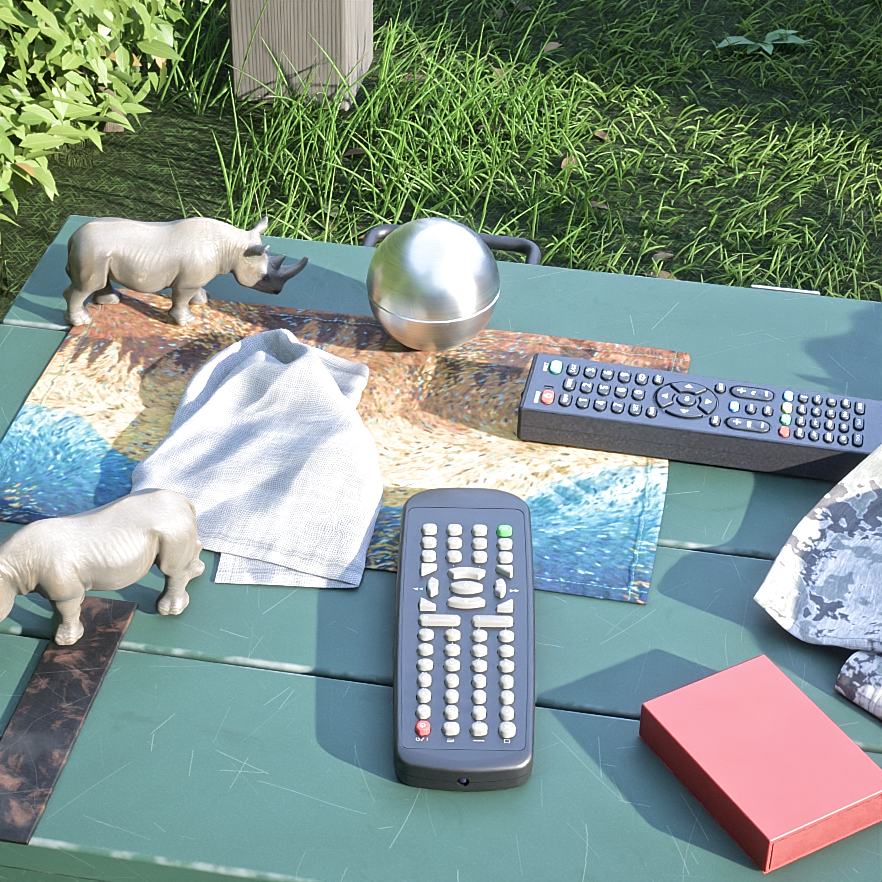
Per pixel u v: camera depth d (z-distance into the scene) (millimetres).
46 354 1161
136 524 953
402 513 1024
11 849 878
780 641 980
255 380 1105
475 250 1130
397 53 2731
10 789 893
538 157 2490
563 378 1106
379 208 2409
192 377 1119
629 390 1099
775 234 2376
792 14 2842
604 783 904
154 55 2385
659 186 2460
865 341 1184
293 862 866
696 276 2301
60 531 944
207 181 2455
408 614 965
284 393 1099
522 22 2809
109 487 1064
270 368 1107
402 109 2426
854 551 1024
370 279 1139
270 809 889
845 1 2878
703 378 1110
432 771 890
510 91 2648
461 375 1148
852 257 2330
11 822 878
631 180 2470
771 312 1206
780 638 981
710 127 2579
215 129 2557
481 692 920
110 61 2326
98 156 2499
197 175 2466
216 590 1003
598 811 891
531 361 1160
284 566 1013
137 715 933
